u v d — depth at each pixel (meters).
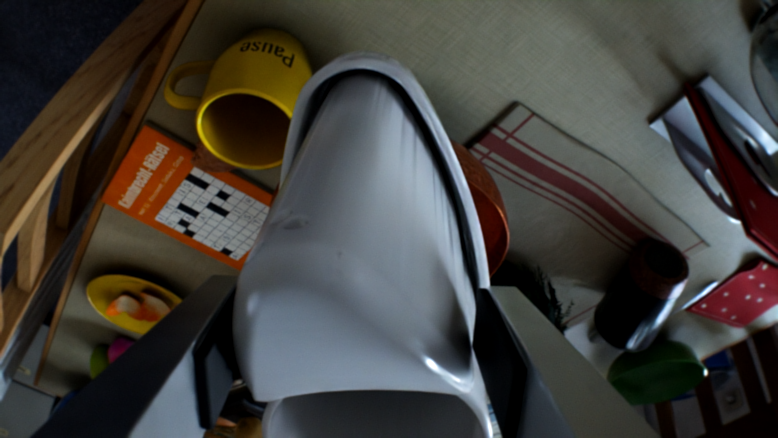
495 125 0.515
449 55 0.464
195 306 0.092
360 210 0.079
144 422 0.059
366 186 0.087
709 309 0.736
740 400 2.046
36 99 1.455
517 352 0.084
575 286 0.703
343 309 0.071
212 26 0.451
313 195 0.079
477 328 0.108
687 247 0.632
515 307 0.099
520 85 0.482
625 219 0.602
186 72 0.437
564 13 0.425
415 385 0.094
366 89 0.127
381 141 0.106
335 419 0.148
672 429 0.907
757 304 0.724
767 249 0.368
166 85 0.416
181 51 0.470
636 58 0.449
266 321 0.074
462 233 0.165
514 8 0.426
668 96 0.475
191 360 0.077
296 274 0.067
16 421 2.044
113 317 0.811
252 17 0.444
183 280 0.745
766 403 0.772
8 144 1.596
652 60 0.449
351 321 0.073
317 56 0.471
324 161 0.090
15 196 0.350
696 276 0.680
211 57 0.475
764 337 0.791
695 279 0.685
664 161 0.535
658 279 0.579
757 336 0.803
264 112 0.484
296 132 0.139
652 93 0.475
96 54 0.453
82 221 1.097
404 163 0.112
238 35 0.457
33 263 0.622
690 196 0.570
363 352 0.081
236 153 0.448
